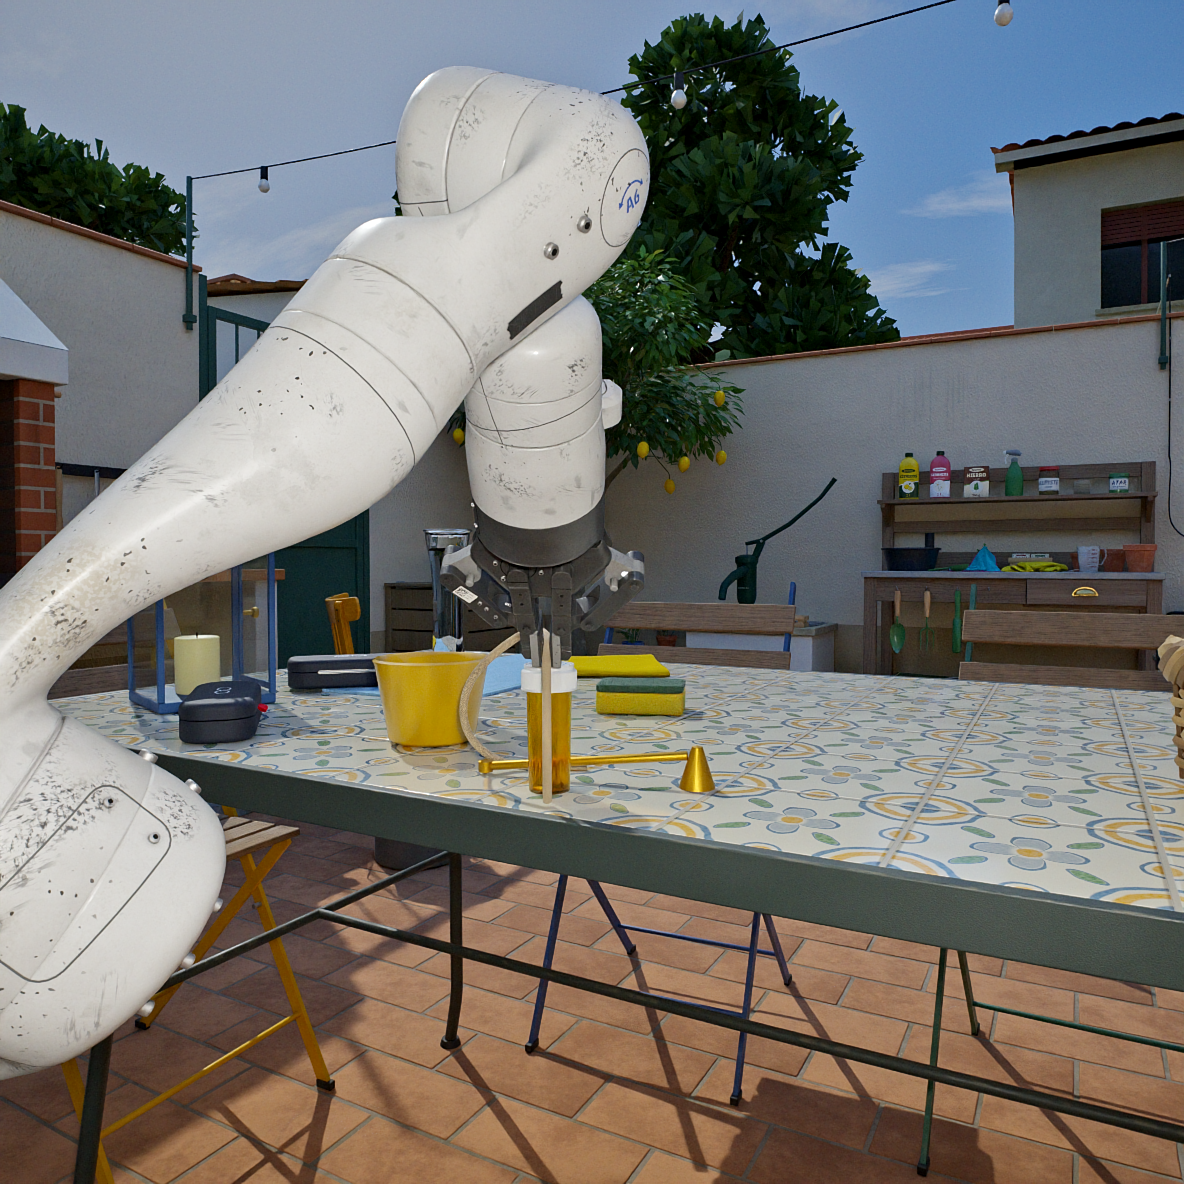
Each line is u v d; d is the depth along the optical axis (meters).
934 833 0.532
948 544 4.752
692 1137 1.369
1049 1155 1.313
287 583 4.057
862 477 4.963
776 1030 0.930
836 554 5.046
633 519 5.664
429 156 0.343
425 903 2.328
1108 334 4.357
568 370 0.403
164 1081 1.509
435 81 0.344
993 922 0.437
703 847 0.511
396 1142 1.355
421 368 0.304
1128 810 0.577
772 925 1.722
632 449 4.533
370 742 0.805
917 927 0.454
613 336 4.474
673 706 0.941
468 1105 1.451
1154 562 4.290
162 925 0.247
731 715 0.948
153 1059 1.576
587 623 0.562
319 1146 1.343
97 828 0.244
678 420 4.752
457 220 0.309
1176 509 4.239
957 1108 1.435
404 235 0.308
